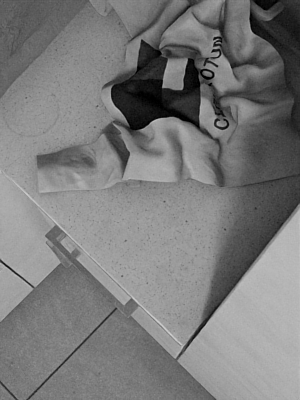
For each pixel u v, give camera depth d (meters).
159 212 0.726
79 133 0.749
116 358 1.534
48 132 0.749
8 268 1.188
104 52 0.780
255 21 0.790
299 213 0.206
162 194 0.732
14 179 0.732
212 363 0.819
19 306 1.562
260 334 0.416
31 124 0.751
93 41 0.783
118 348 1.541
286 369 0.441
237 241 0.719
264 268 0.287
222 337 0.563
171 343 1.112
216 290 0.703
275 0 0.751
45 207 0.724
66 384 1.515
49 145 0.744
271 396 0.617
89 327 1.553
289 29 0.767
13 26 0.698
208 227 0.722
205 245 0.717
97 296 1.574
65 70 0.771
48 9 0.740
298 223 0.213
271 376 0.519
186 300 0.699
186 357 1.094
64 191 0.729
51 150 0.743
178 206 0.728
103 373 1.524
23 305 1.563
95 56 0.778
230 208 0.729
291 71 0.779
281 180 0.740
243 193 0.735
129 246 0.714
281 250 0.249
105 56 0.778
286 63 0.782
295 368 0.413
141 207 0.727
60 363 1.528
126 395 1.512
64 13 0.773
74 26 0.788
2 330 1.545
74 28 0.787
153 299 0.698
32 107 0.757
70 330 1.550
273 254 0.261
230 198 0.733
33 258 1.264
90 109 0.758
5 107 0.756
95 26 0.789
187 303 0.698
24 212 1.042
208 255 0.713
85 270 0.801
